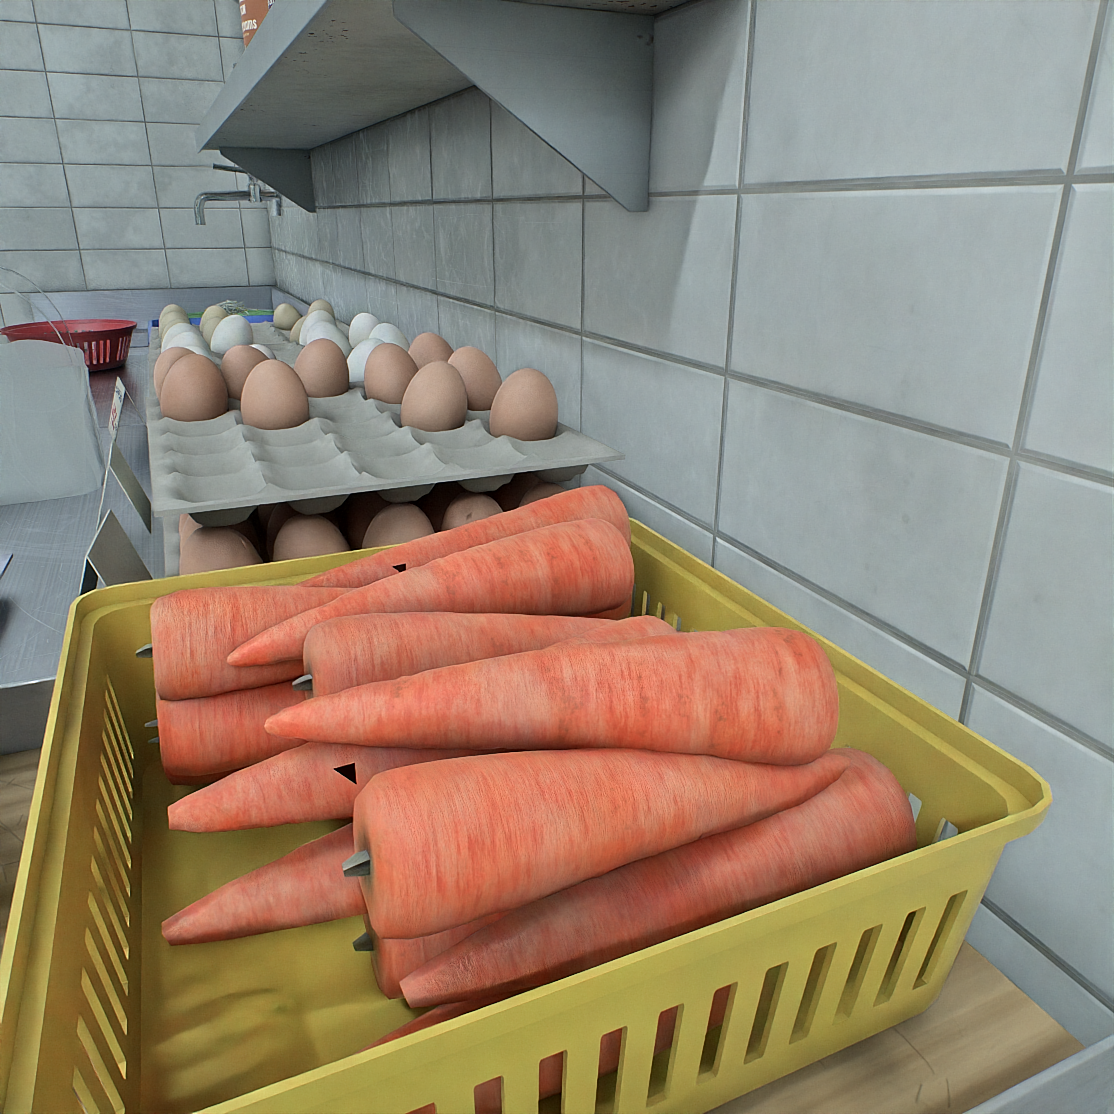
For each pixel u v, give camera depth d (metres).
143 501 0.883
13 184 2.106
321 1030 0.235
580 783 0.189
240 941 0.264
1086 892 0.341
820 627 0.467
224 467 0.517
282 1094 0.142
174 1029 0.235
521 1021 0.159
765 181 0.455
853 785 0.224
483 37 0.487
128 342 1.735
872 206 0.390
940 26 0.344
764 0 0.435
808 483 0.458
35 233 2.157
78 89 2.096
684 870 0.208
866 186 0.392
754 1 0.442
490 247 0.838
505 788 0.182
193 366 0.600
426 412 0.573
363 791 0.183
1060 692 0.339
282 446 0.574
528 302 0.772
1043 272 0.320
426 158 0.983
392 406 0.653
